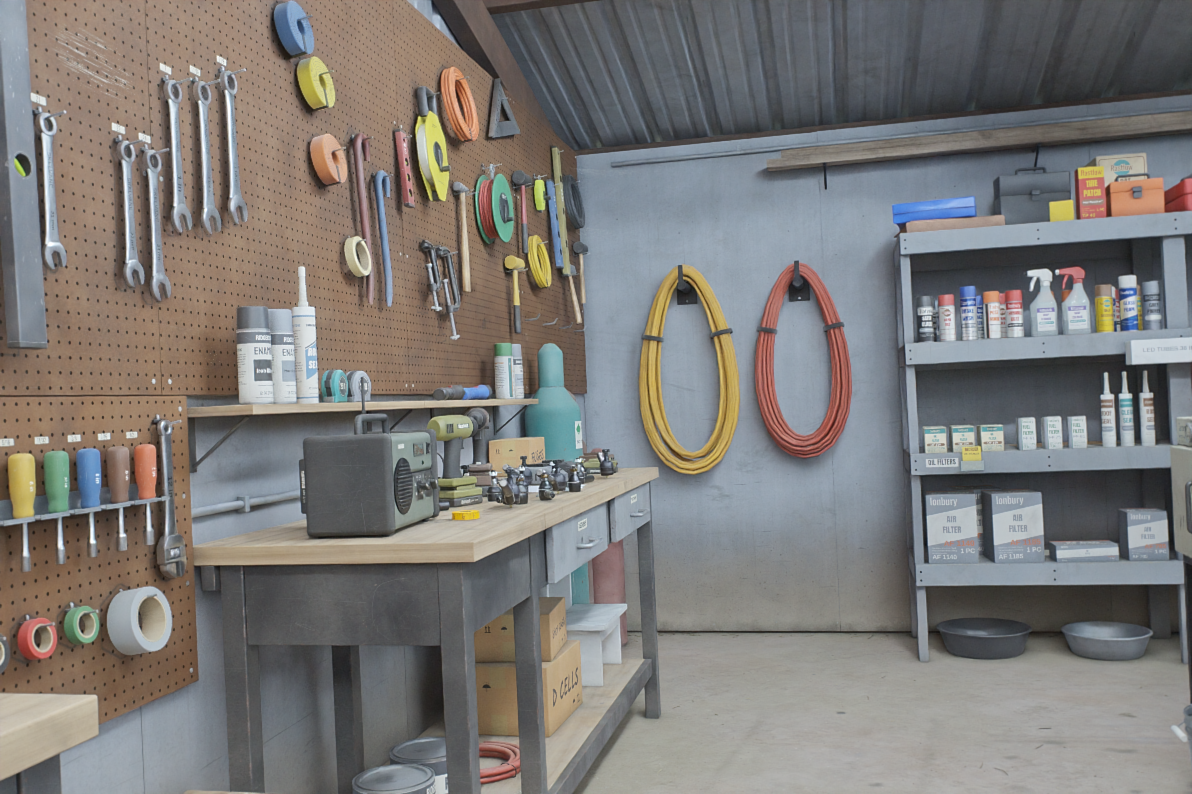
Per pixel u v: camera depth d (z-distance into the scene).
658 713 4.013
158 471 2.047
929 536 4.660
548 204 4.951
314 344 2.445
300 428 2.643
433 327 3.473
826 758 3.491
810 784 3.266
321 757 2.669
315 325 2.689
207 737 2.205
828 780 3.292
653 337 5.332
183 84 2.185
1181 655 4.465
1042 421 4.587
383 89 3.170
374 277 3.046
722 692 4.331
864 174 5.260
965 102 5.150
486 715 3.159
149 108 2.073
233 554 2.139
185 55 2.197
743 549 5.397
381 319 3.080
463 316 3.756
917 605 4.673
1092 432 5.036
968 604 5.161
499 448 3.918
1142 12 4.482
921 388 5.205
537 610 2.526
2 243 1.643
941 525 4.646
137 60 2.043
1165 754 3.384
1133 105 4.991
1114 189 4.497
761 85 5.013
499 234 3.954
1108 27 4.538
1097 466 4.475
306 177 2.679
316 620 2.121
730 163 5.403
